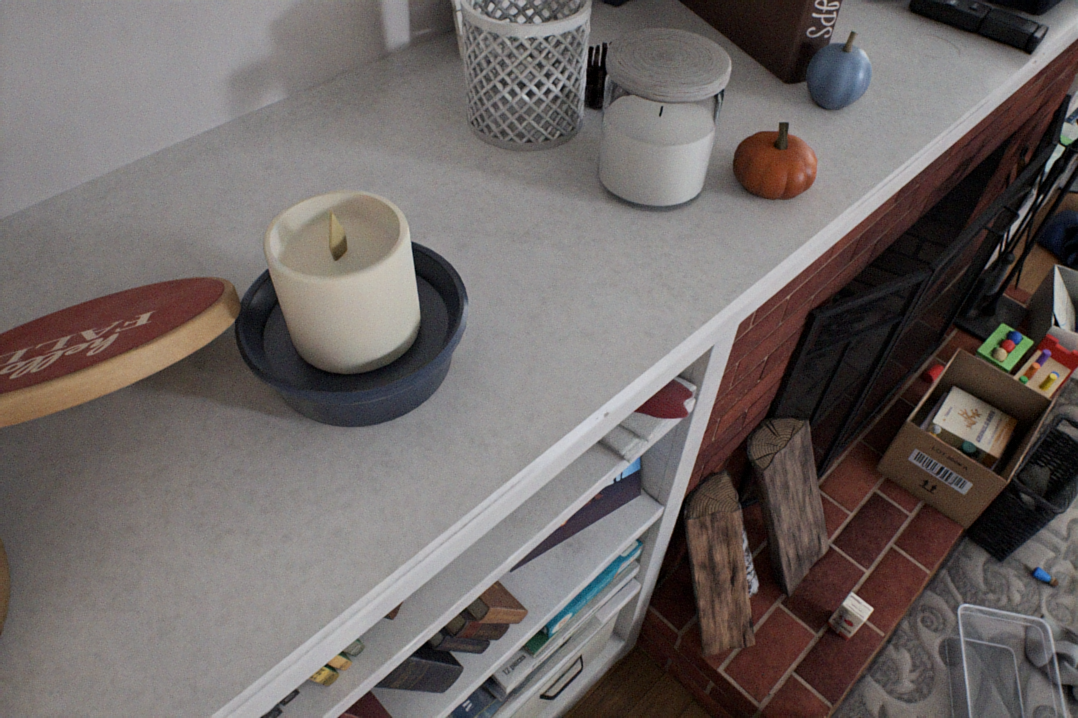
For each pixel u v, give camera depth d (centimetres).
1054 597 181.7
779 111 67.0
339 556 38.1
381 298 38.9
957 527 172.4
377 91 67.2
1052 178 178.5
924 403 195.7
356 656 75.6
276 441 42.5
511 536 84.9
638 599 146.0
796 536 152.1
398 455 42.1
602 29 76.3
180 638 35.0
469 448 42.6
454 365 46.5
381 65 70.3
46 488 40.0
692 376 96.8
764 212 57.3
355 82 68.2
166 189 57.3
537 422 43.9
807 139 64.2
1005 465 176.9
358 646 74.5
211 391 44.7
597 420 44.5
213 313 38.7
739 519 129.7
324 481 40.9
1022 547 190.6
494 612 95.6
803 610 158.6
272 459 41.7
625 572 134.1
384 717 93.0
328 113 64.7
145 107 57.9
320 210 41.6
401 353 42.8
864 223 116.4
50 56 51.0
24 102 51.4
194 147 61.0
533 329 48.7
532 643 123.1
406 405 42.8
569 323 49.1
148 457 41.5
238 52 60.8
